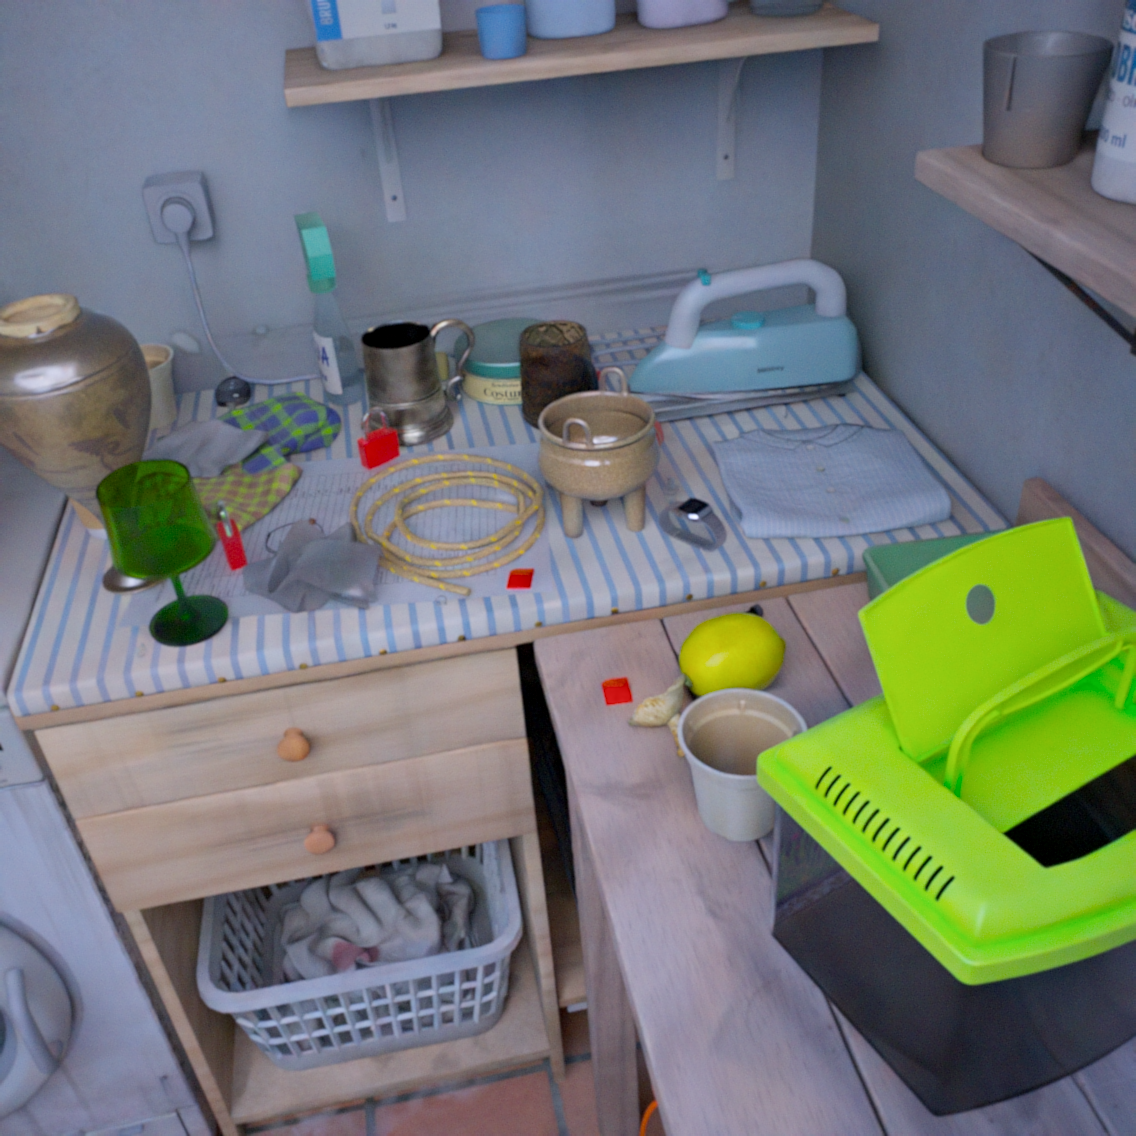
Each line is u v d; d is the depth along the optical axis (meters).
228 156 1.385
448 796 1.229
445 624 1.070
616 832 0.869
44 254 1.407
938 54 1.174
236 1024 1.627
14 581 1.224
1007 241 1.104
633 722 0.945
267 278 1.477
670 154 1.487
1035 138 0.800
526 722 1.999
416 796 1.220
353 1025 1.497
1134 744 0.698
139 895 1.223
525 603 1.082
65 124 1.331
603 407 1.168
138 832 1.172
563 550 1.151
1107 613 0.751
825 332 1.343
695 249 1.568
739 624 0.954
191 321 1.489
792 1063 0.707
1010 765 0.690
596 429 1.191
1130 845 0.595
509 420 1.389
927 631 0.672
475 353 1.417
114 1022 1.375
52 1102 1.438
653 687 1.002
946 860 0.595
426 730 1.170
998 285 1.134
